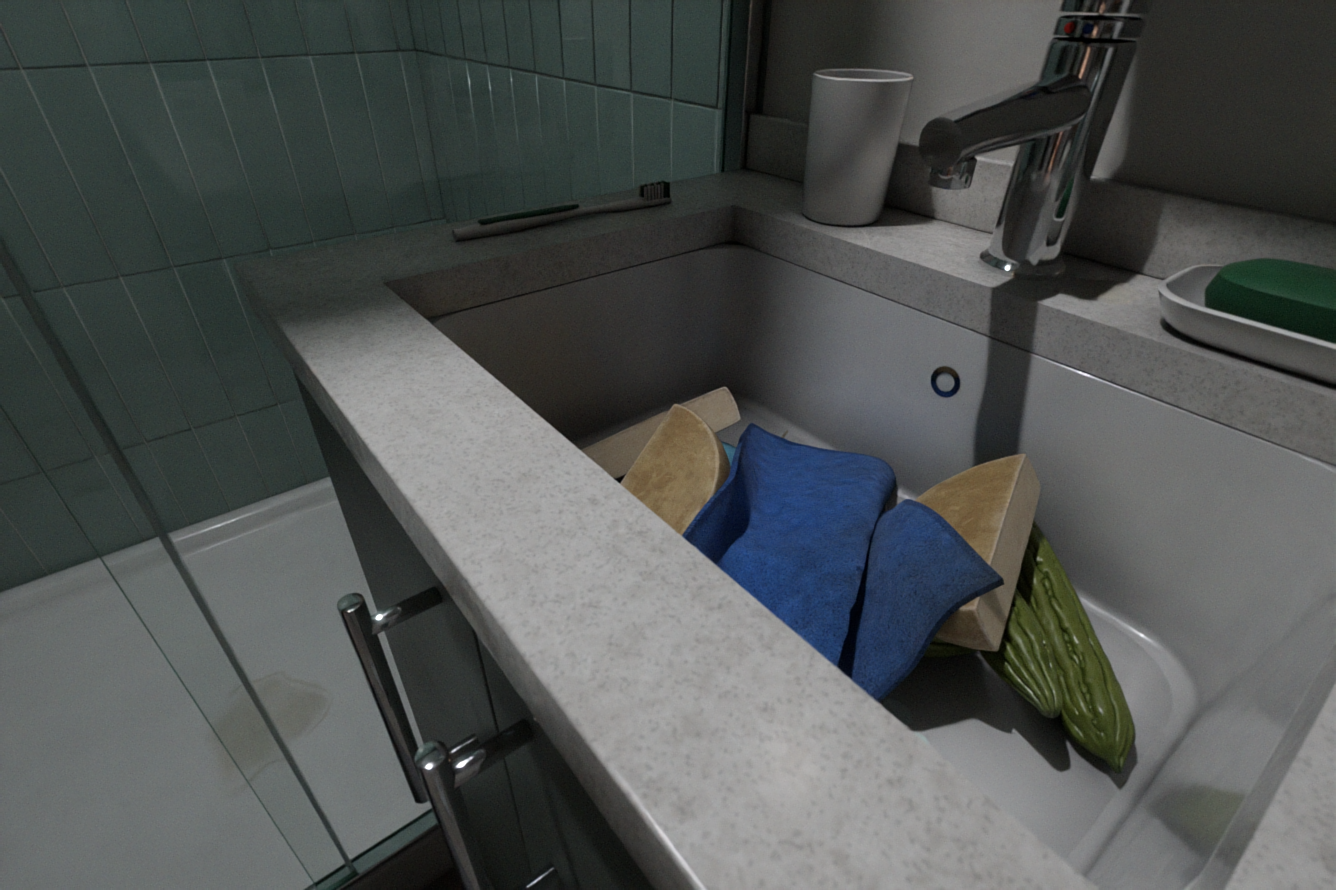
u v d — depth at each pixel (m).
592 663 0.187
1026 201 0.415
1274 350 0.326
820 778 0.161
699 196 0.592
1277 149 0.379
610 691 0.180
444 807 0.256
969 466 0.467
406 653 0.564
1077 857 0.301
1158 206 0.420
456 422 0.288
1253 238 0.390
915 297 0.465
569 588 0.210
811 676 0.184
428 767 0.241
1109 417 0.390
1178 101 0.406
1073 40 0.397
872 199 0.510
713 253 0.573
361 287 0.412
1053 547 0.436
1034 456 0.430
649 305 0.558
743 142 0.665
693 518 0.390
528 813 0.355
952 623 0.326
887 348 0.494
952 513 0.386
